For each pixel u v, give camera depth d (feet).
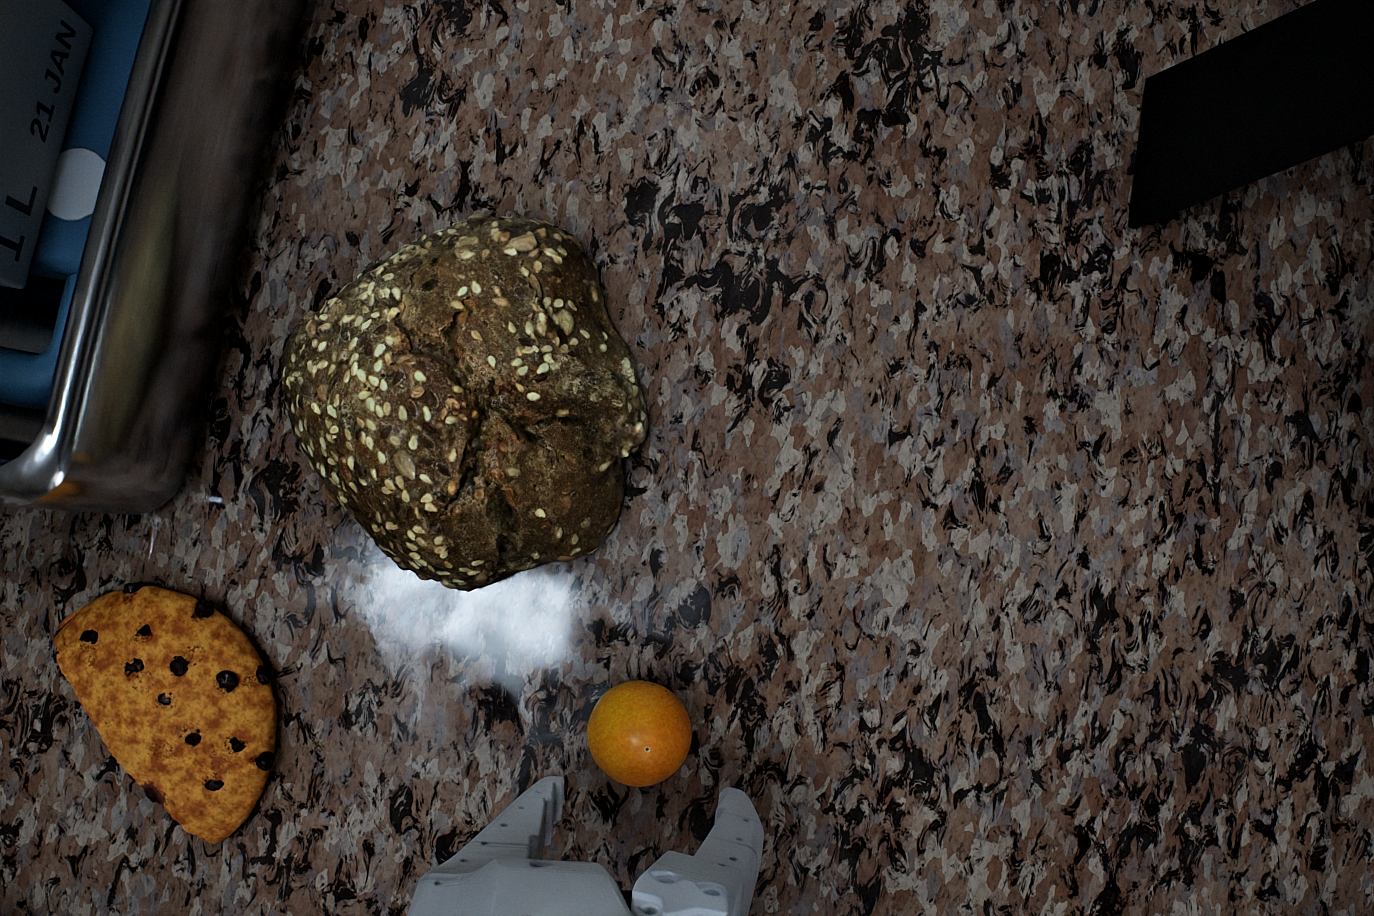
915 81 1.150
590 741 1.006
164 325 0.980
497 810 1.078
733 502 1.108
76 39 1.001
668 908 0.639
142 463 0.988
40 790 1.073
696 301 1.126
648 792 1.082
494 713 1.087
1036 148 1.145
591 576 1.100
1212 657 1.100
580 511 1.045
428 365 0.972
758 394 1.118
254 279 1.122
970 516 1.110
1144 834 1.083
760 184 1.137
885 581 1.103
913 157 1.142
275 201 1.130
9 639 1.086
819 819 1.081
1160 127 1.111
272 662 1.088
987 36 1.155
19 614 1.088
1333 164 1.149
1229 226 1.141
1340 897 1.079
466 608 1.095
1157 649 1.100
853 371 1.121
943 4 1.158
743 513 1.107
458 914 0.646
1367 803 1.088
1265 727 1.094
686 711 1.023
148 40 0.890
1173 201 1.070
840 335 1.124
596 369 1.046
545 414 1.008
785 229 1.133
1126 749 1.091
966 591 1.103
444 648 1.092
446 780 1.080
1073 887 1.078
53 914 1.062
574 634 1.095
